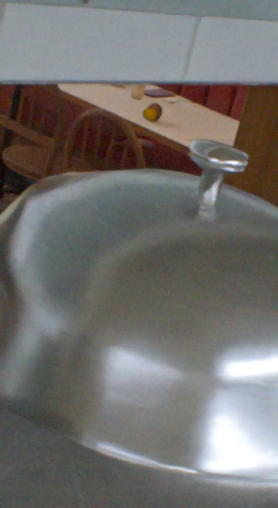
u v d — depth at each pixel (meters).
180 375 0.641
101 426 0.649
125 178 0.736
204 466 0.647
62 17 0.848
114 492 0.611
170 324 0.647
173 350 0.644
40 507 0.582
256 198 0.766
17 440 0.634
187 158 6.200
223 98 6.311
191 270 0.663
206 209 0.710
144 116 5.379
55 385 0.655
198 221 0.694
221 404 0.646
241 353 0.650
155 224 0.686
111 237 0.677
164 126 5.385
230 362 0.647
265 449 0.659
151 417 0.645
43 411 0.655
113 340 0.646
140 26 0.911
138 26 0.909
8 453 0.620
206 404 0.645
